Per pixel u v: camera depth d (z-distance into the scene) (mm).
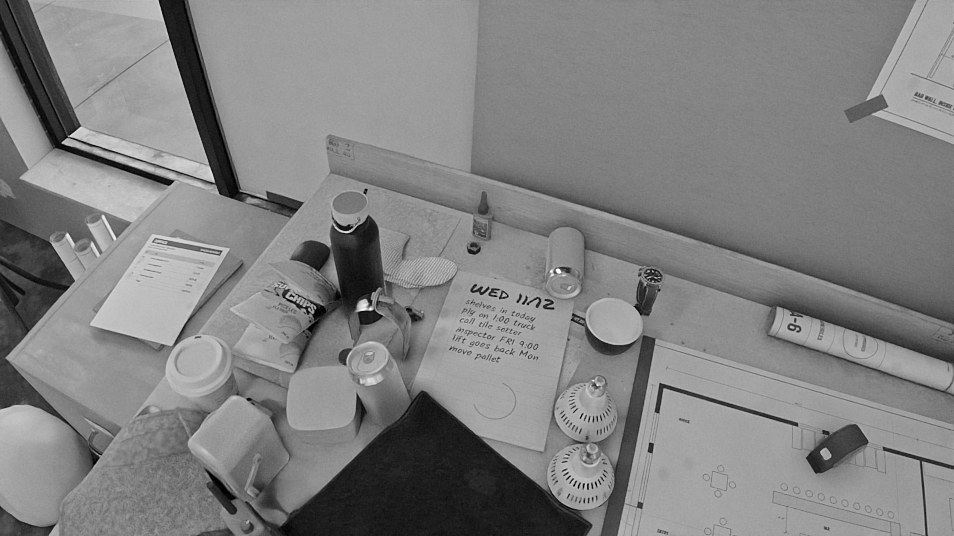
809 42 737
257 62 1371
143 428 795
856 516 783
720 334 1001
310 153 1540
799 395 920
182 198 1445
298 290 860
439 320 984
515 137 1044
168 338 1155
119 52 3299
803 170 876
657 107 900
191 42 1381
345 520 761
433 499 789
